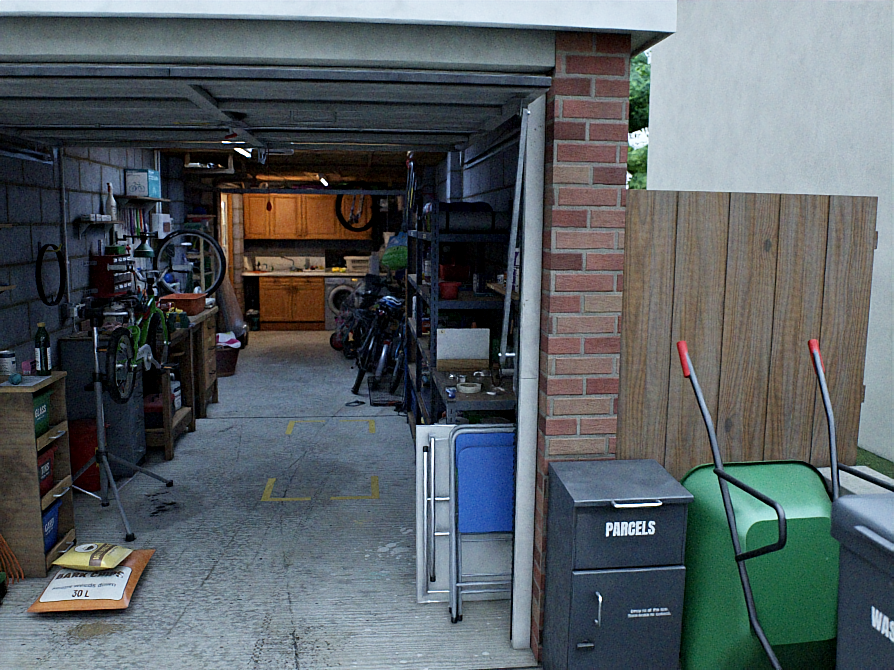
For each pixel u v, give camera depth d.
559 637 2.586
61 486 3.675
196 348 6.410
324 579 3.539
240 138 4.030
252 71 2.195
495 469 3.172
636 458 2.802
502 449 3.179
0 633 2.975
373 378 7.831
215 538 3.979
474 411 4.374
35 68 2.127
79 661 2.805
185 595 3.352
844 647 1.819
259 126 3.212
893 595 1.631
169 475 4.964
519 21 2.409
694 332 2.760
